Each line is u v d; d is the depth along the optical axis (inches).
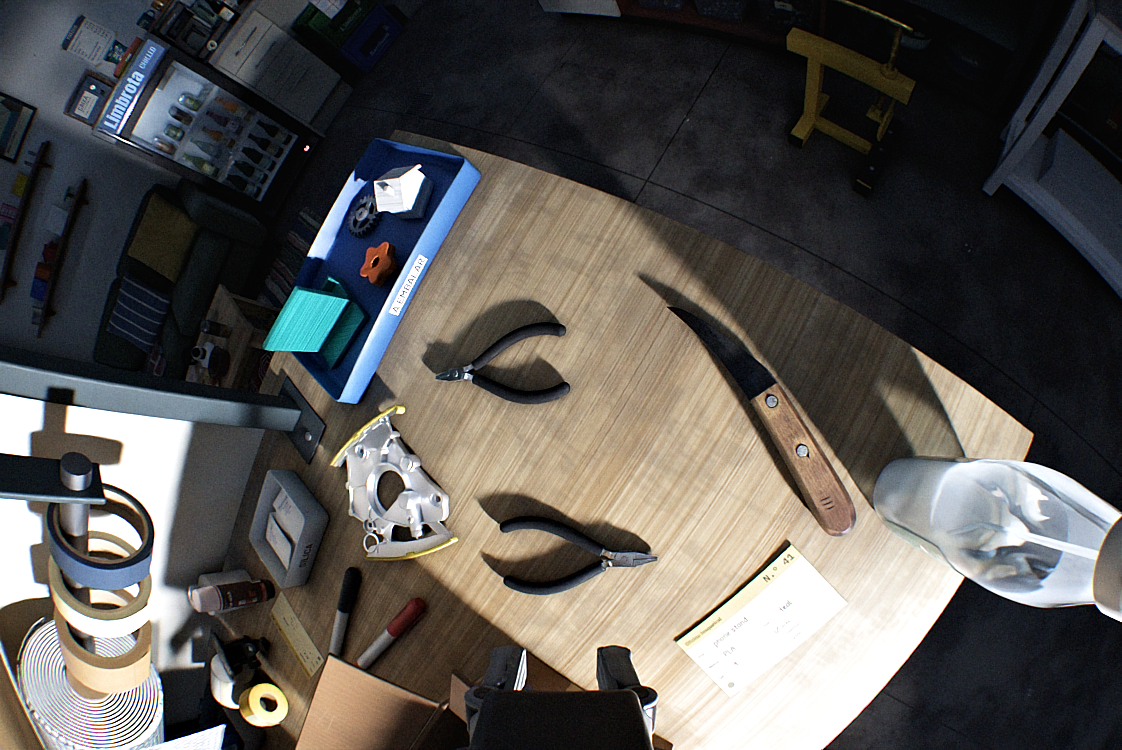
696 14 47.63
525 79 63.06
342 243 18.34
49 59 33.17
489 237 14.94
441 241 15.63
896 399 8.99
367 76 85.07
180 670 16.75
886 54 36.84
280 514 16.39
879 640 7.87
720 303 11.40
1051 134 26.88
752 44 47.21
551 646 11.57
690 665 9.88
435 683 12.89
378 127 77.19
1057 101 15.28
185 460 13.97
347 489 15.85
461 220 15.63
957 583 7.22
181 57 48.81
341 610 14.48
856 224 39.91
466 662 12.56
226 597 14.59
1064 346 26.18
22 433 7.26
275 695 15.80
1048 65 17.04
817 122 41.72
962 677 25.15
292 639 16.32
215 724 17.31
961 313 33.38
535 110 60.75
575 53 60.02
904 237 37.24
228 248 71.33
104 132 43.08
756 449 10.39
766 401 9.93
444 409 14.47
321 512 15.84
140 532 9.05
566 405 12.74
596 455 12.12
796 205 43.17
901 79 26.88
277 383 19.01
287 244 82.79
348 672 7.97
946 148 35.14
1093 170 18.40
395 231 16.89
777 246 43.58
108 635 6.78
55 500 5.70
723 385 11.03
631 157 52.72
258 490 18.65
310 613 15.96
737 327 11.11
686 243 12.05
